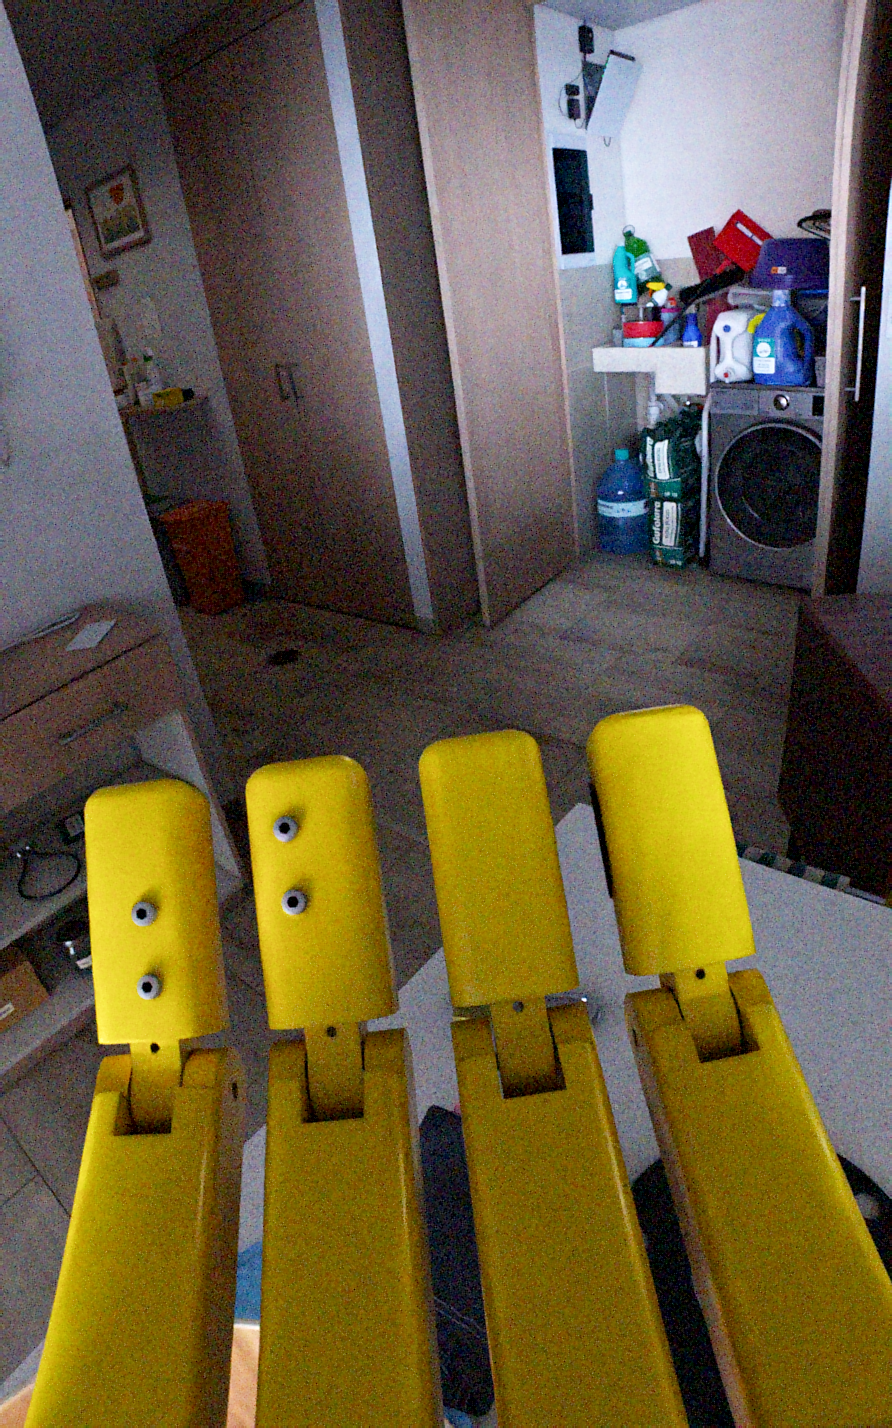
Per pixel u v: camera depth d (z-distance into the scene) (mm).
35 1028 1529
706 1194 61
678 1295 451
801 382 2640
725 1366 55
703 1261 59
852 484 2181
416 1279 59
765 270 2748
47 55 2353
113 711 1441
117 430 1677
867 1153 512
